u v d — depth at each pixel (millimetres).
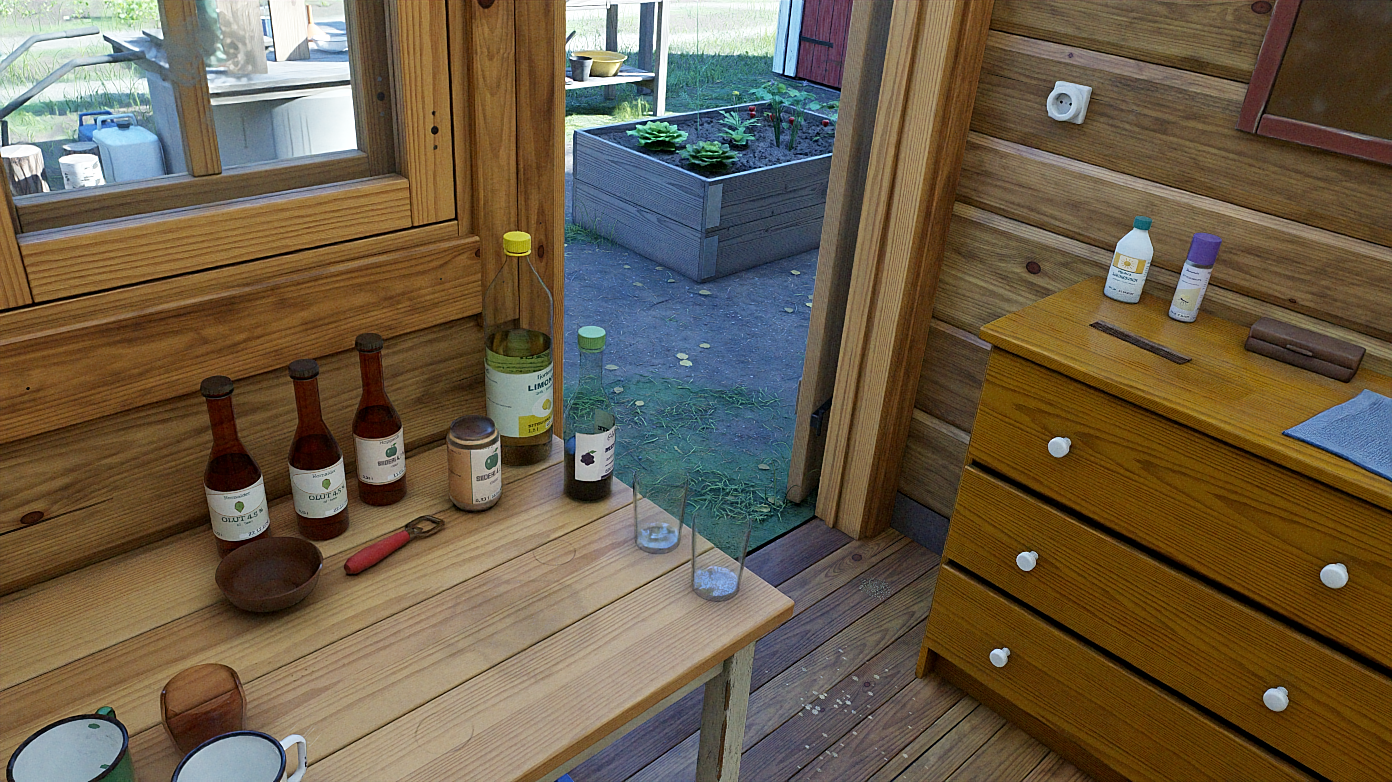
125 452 1151
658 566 1257
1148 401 1547
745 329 3591
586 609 1178
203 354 1151
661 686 1082
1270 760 1590
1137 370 1620
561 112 1386
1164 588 1635
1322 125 1633
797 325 3656
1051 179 2009
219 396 1110
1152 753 1742
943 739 1985
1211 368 1648
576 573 1233
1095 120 1911
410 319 1328
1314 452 1427
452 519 1309
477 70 1250
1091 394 1629
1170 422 1548
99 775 833
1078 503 1705
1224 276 1825
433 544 1262
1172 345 1717
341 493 1240
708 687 1282
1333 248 1686
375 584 1188
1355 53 1574
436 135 1266
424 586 1192
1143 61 1832
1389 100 1560
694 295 3830
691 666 1111
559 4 1316
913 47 2011
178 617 1118
